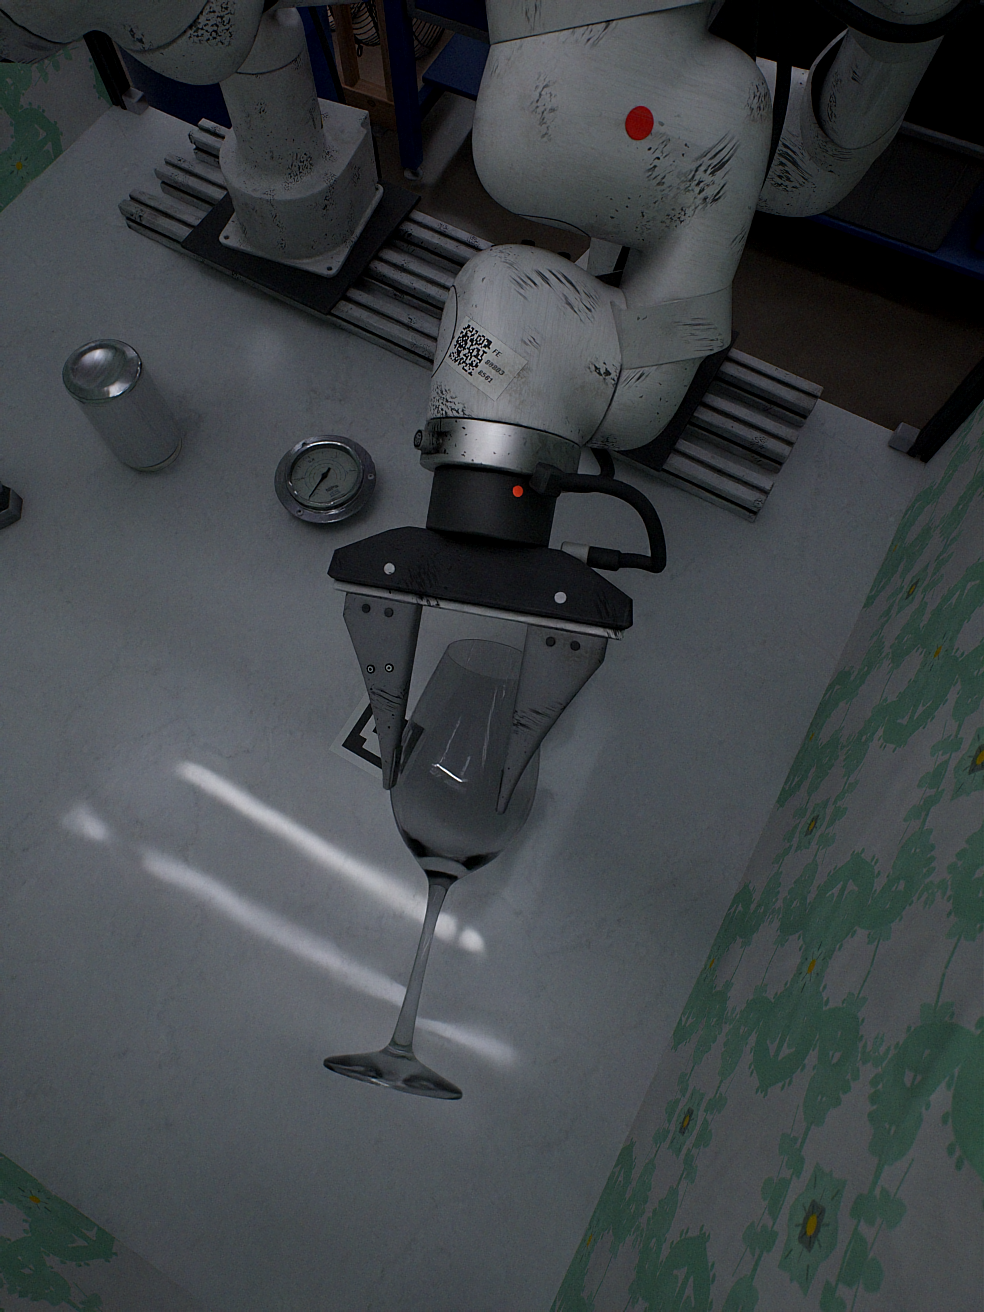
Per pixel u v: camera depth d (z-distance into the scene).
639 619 0.720
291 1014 0.608
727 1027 0.492
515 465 0.365
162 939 0.626
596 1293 0.473
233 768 0.673
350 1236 0.559
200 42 0.352
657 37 0.301
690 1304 0.352
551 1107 0.586
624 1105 0.587
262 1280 0.550
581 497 0.764
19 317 0.838
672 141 0.318
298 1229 0.560
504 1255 0.555
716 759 0.676
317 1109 0.586
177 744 0.680
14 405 0.800
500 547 0.391
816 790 0.568
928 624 0.518
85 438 0.786
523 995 0.612
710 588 0.731
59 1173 0.572
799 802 0.595
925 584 0.571
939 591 0.532
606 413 0.385
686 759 0.676
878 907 0.375
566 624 0.395
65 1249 0.516
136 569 0.737
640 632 0.716
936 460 0.741
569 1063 0.596
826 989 0.383
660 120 0.314
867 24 0.373
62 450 0.781
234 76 0.666
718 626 0.718
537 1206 0.565
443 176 1.926
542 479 0.363
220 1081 0.592
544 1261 0.554
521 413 0.363
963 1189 0.228
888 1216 0.253
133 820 0.658
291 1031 0.604
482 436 0.364
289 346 0.825
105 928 0.629
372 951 0.623
